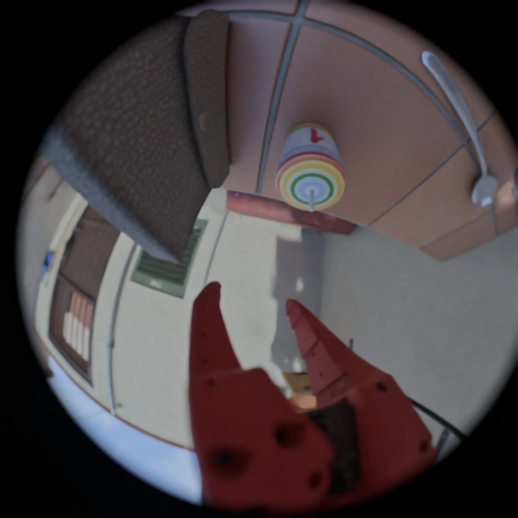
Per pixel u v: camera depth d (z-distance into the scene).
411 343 0.253
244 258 0.862
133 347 0.496
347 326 0.558
